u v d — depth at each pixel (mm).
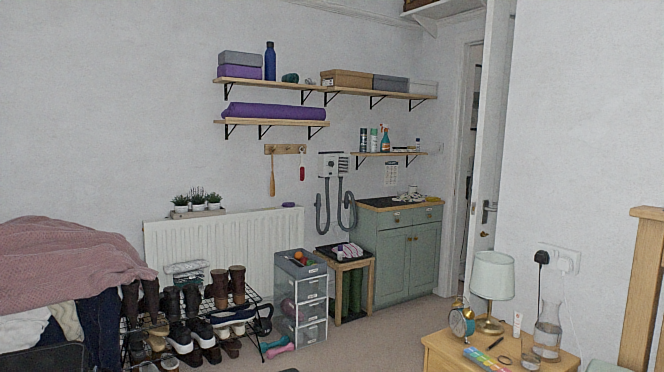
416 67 3171
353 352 2332
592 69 1291
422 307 2947
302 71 2605
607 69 1254
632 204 1220
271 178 2555
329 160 2719
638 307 1157
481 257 1570
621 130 1232
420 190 3289
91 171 2016
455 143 2937
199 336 2007
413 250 2925
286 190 2667
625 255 1245
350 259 2603
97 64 1964
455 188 2997
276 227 2555
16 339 1576
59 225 1836
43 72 1849
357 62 2841
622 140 1232
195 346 2216
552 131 1413
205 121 2300
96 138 2007
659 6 1133
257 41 2405
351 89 2565
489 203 1801
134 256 1952
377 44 2919
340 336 2507
